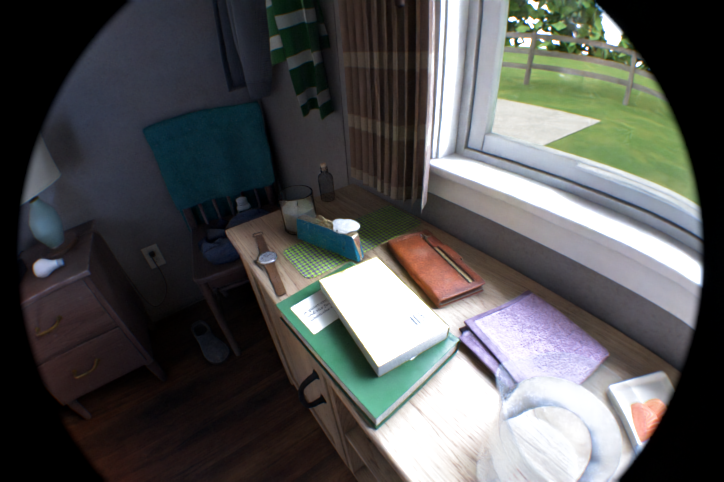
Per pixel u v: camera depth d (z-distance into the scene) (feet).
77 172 3.170
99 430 3.221
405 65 1.497
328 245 2.001
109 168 3.390
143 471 2.884
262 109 4.188
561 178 1.575
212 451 3.117
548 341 1.314
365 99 1.898
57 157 2.940
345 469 2.955
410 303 1.384
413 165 1.771
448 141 1.973
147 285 4.375
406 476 0.985
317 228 1.972
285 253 2.059
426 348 1.265
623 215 1.342
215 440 3.218
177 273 4.599
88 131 3.057
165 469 2.929
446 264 1.777
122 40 2.819
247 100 4.045
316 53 2.358
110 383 3.791
